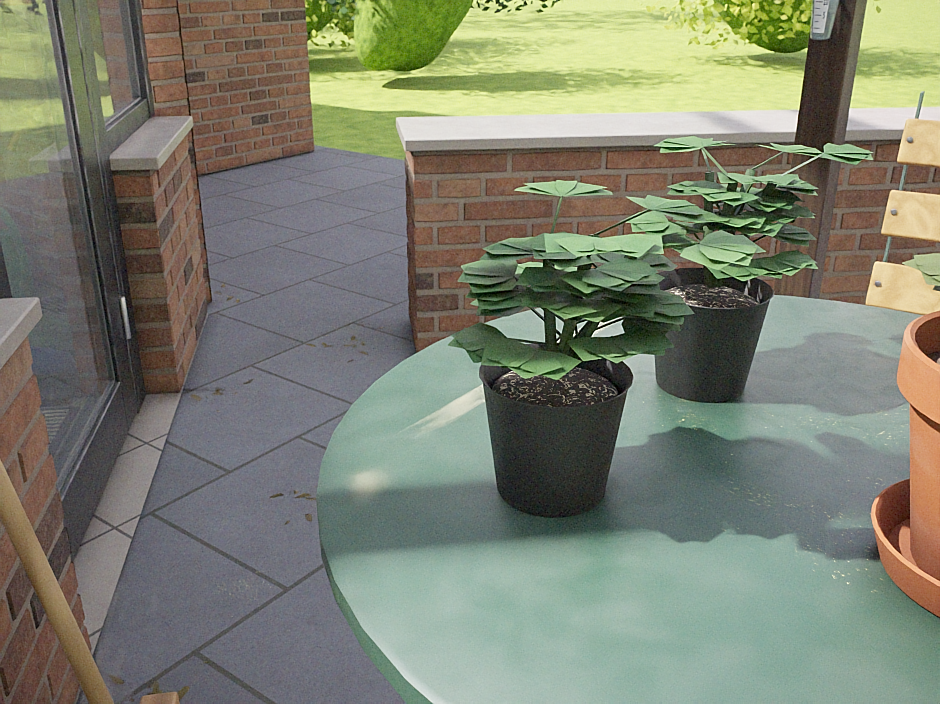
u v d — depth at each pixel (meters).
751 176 0.658
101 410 1.948
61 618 1.020
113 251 2.075
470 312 2.526
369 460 0.611
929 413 0.441
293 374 2.463
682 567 0.506
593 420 0.518
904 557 0.475
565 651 0.445
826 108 1.607
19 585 1.174
